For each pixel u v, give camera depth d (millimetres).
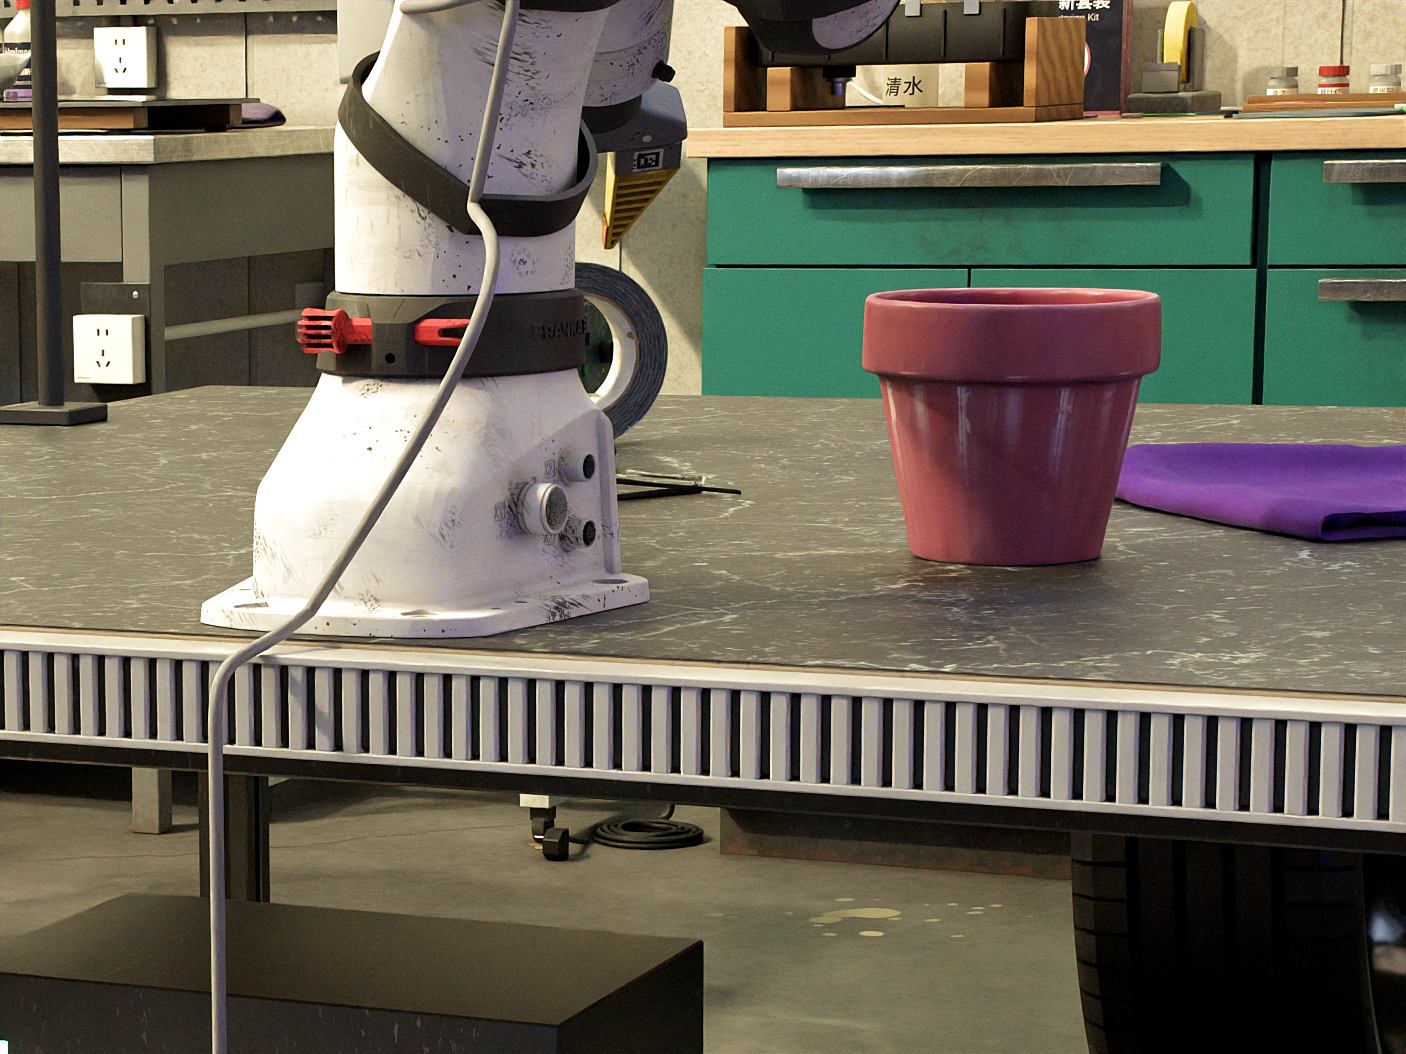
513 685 1674
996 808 1634
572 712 1665
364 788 5606
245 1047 2312
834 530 2123
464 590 1768
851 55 4877
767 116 4908
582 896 4852
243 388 3153
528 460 1804
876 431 2691
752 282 4916
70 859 5129
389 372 1809
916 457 1969
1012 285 4777
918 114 4826
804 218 4876
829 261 4870
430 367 1806
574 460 1824
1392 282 4556
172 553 2068
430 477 1767
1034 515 1950
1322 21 5161
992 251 4781
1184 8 5072
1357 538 2037
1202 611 1789
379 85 1811
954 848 4972
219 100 5336
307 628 1759
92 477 2468
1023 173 4718
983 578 1916
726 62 4921
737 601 1848
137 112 5172
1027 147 4730
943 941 4579
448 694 1691
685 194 5563
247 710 1730
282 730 1728
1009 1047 4085
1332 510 2031
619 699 1658
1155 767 1563
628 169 2464
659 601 1852
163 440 2713
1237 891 3031
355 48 5150
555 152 1821
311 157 5592
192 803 5510
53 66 2824
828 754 1622
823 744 1622
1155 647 1682
